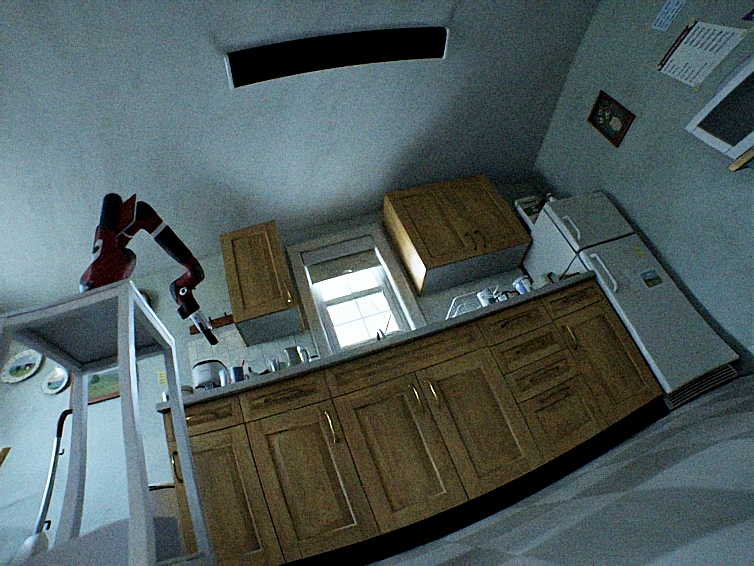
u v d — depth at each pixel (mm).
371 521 1399
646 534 474
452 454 1556
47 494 1541
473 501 1499
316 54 1786
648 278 2049
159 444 2056
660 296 1981
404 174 2860
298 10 1600
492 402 1686
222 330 2494
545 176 3140
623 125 2148
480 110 2542
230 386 1648
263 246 2469
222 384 1824
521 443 1579
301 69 1836
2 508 1833
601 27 2063
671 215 2025
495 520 1262
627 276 2048
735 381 1713
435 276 2520
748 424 841
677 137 1849
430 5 1773
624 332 1886
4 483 1891
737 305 1798
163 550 747
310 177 2583
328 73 1970
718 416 1048
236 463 1504
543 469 1568
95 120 1652
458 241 2540
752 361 1810
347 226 2998
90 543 647
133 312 974
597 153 2464
